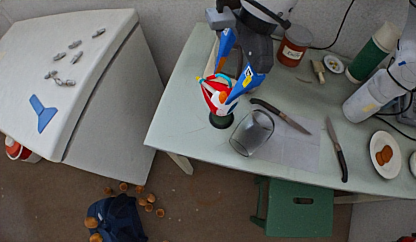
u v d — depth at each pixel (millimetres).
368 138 522
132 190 1171
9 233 960
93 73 507
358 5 451
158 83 1021
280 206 709
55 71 486
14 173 1178
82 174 1204
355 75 577
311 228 666
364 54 500
